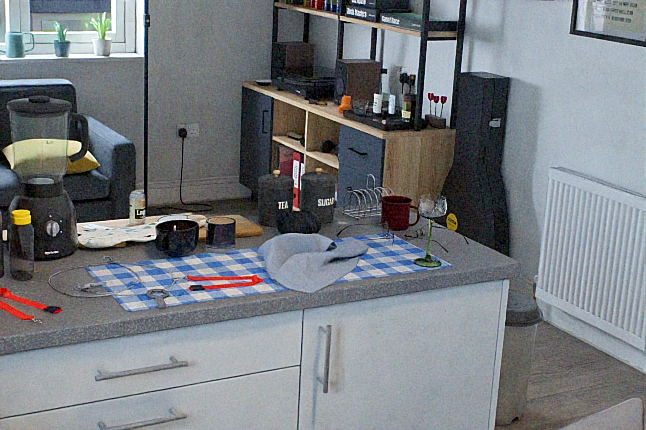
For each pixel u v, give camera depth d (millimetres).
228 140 6530
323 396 2515
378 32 5900
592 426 2242
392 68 5808
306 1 6152
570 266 4547
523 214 4941
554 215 4607
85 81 5994
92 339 2161
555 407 3975
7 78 5778
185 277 2451
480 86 4855
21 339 2086
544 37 4707
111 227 4456
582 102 4532
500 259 2708
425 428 2702
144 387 2272
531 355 3775
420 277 2542
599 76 4430
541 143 4787
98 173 5343
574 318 4668
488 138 4922
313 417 2516
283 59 6294
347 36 6199
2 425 2135
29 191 2495
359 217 2989
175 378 2304
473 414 2772
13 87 5491
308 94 5865
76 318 2178
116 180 5296
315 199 2912
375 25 5414
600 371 4321
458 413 2745
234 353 2361
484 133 4903
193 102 6351
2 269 2313
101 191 5256
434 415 2705
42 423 2177
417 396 2660
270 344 2402
